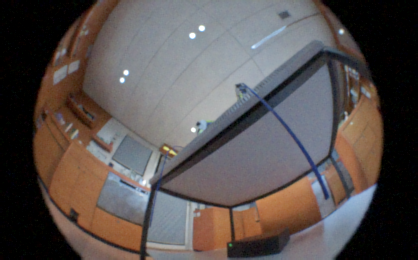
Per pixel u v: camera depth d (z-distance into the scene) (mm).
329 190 951
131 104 1615
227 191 865
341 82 977
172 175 591
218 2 643
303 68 224
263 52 1117
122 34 776
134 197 965
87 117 1080
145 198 1063
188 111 1773
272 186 886
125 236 574
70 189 342
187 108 1736
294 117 383
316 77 247
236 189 844
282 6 461
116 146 1562
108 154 1362
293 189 907
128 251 470
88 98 1299
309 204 652
